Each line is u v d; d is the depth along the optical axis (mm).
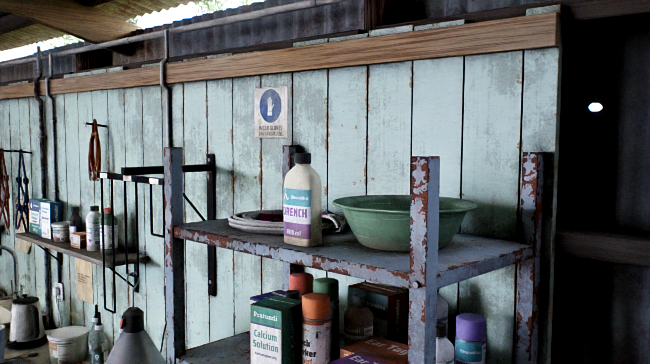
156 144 2395
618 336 1391
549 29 1263
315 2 1772
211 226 1531
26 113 3295
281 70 1836
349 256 1170
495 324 1413
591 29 1377
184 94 2241
